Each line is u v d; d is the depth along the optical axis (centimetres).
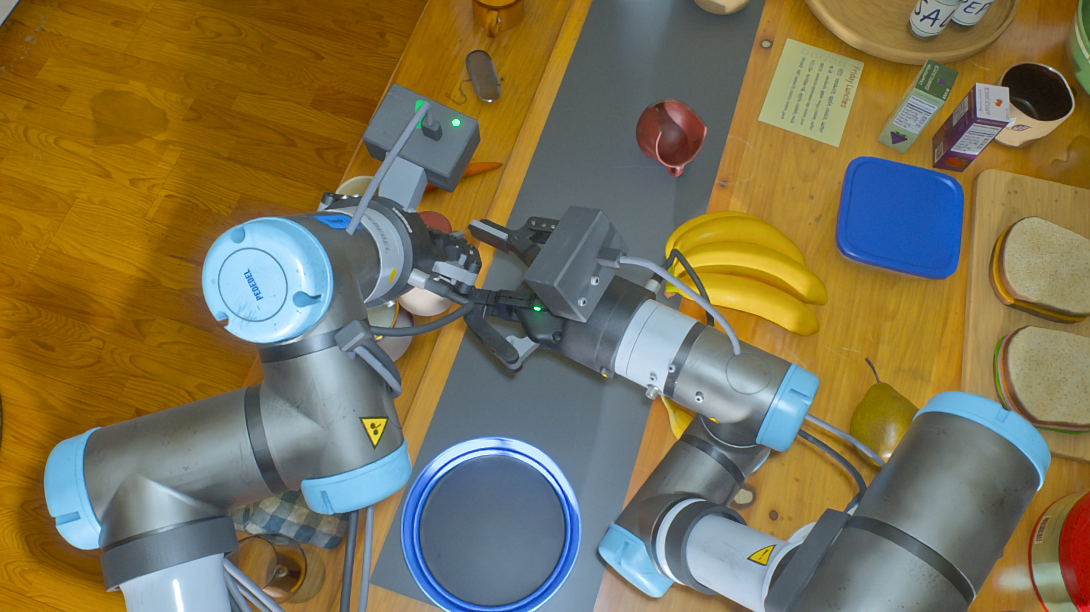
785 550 49.0
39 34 200.0
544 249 56.3
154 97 193.2
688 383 58.5
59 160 186.6
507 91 140.6
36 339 170.4
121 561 40.5
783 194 99.3
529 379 90.0
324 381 42.6
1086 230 96.0
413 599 81.7
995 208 97.0
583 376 90.2
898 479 45.9
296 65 196.9
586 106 103.5
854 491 86.0
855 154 101.5
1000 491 44.1
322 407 42.7
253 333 40.9
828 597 43.3
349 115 191.7
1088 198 97.6
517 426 88.0
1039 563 81.5
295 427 42.7
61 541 155.2
